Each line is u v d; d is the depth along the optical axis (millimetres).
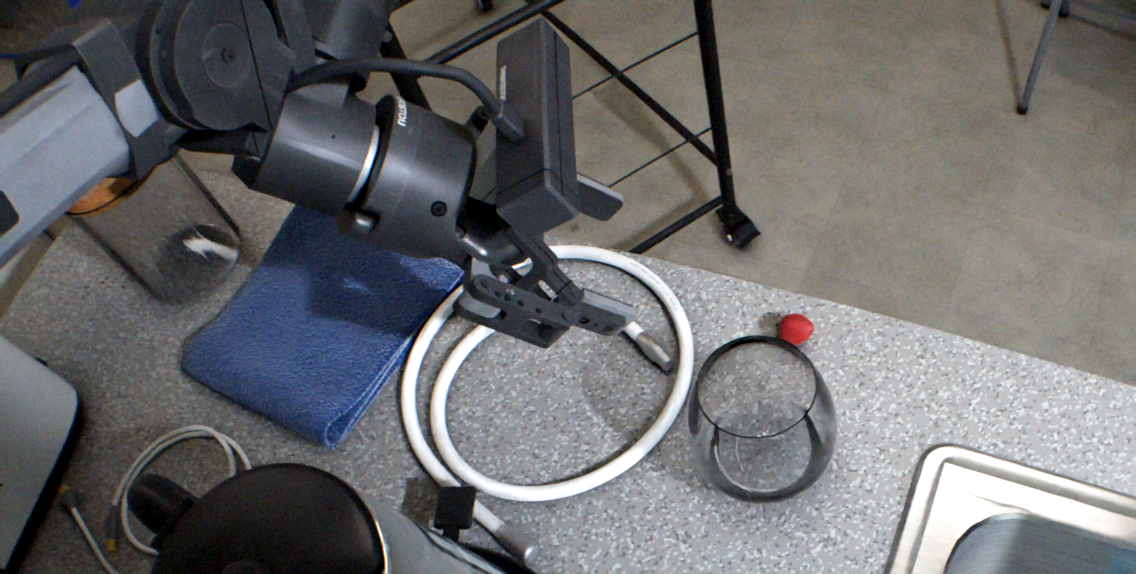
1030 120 1922
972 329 1697
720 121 1453
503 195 354
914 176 1845
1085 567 604
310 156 335
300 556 315
